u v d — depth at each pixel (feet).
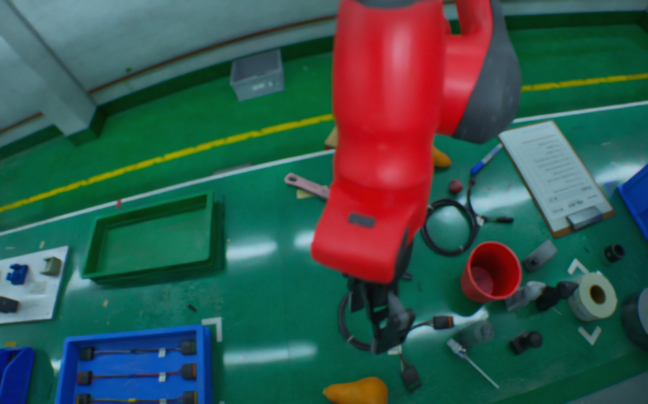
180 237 2.322
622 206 1.897
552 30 7.073
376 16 0.515
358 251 0.644
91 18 5.513
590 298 1.527
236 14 6.280
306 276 2.058
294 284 2.043
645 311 1.398
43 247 2.552
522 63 6.497
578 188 2.022
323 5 6.413
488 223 2.034
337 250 0.659
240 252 2.214
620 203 1.911
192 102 7.387
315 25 6.842
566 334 1.584
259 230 2.279
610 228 1.838
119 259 2.309
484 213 2.075
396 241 0.645
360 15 0.531
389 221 0.680
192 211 2.425
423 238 2.044
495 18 0.761
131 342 1.951
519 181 2.150
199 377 1.662
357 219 0.692
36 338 2.077
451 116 0.804
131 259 2.292
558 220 1.934
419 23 0.508
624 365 1.416
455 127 0.835
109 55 6.378
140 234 2.398
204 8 6.000
